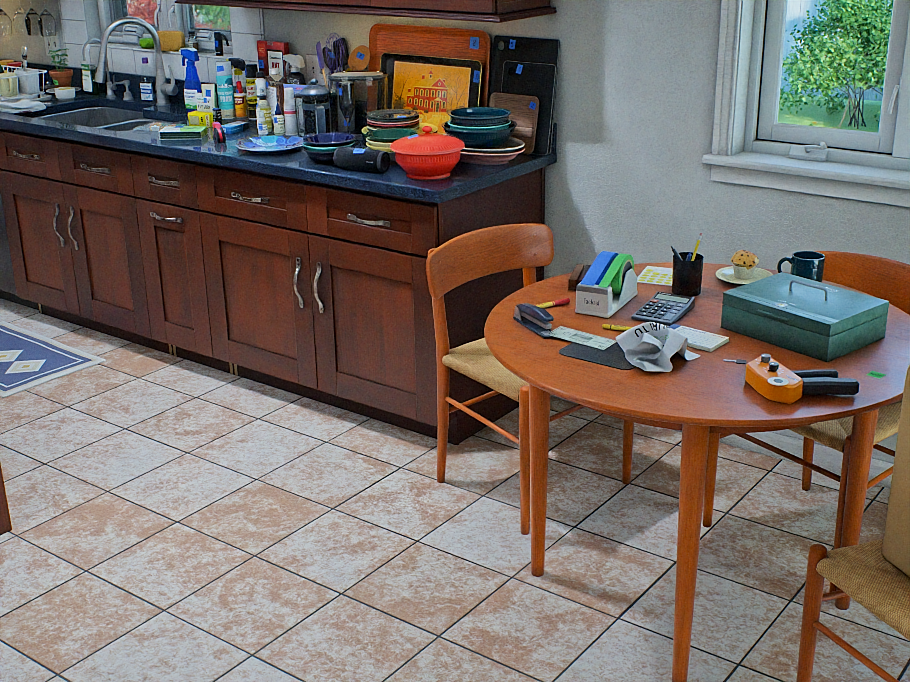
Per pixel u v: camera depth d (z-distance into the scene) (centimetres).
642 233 387.3
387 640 292.0
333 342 400.9
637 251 390.5
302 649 289.1
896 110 337.2
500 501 357.6
